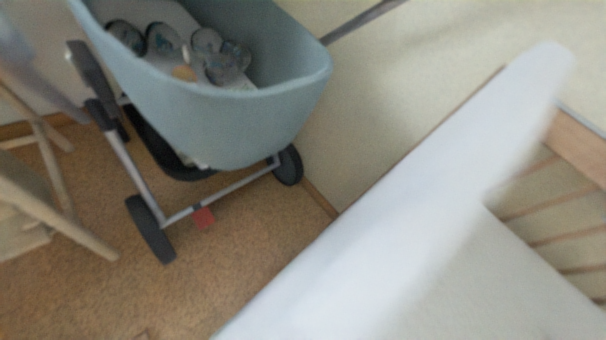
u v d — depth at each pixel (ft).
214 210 2.985
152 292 2.326
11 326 1.920
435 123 1.772
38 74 0.776
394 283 0.202
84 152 2.895
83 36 2.505
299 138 3.144
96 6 1.990
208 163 1.370
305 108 1.278
